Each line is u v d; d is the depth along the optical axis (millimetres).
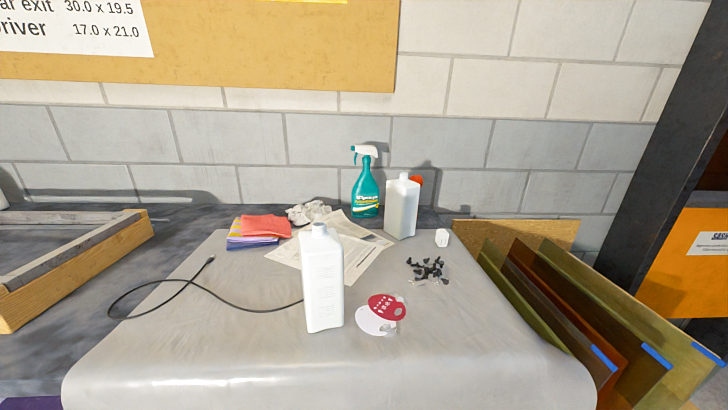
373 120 992
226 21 826
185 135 972
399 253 764
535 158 1091
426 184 1108
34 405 832
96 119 933
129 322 505
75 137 952
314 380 424
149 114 938
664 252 1152
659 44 948
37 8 785
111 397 405
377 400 435
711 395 1270
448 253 772
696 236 1128
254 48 859
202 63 867
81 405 403
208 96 926
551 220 1176
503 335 501
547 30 908
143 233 774
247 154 1013
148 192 1047
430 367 440
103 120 936
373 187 952
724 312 1331
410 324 521
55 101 903
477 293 612
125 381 407
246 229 796
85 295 569
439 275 659
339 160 1044
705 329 1473
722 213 1088
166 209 1005
